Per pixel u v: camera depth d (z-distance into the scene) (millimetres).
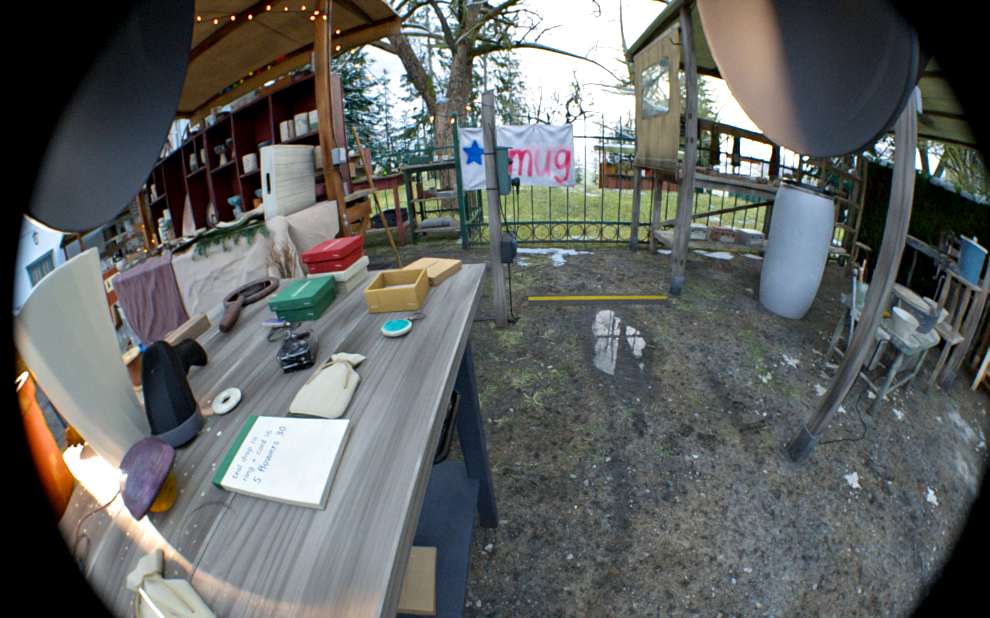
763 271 1886
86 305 92
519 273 2591
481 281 476
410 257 3177
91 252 95
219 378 262
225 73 1323
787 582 470
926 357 1040
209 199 1660
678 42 1720
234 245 1027
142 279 1128
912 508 379
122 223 3388
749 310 1888
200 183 1529
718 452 966
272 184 998
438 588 445
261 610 85
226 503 139
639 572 650
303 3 987
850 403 983
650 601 567
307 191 1324
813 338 1514
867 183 2166
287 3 918
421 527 562
